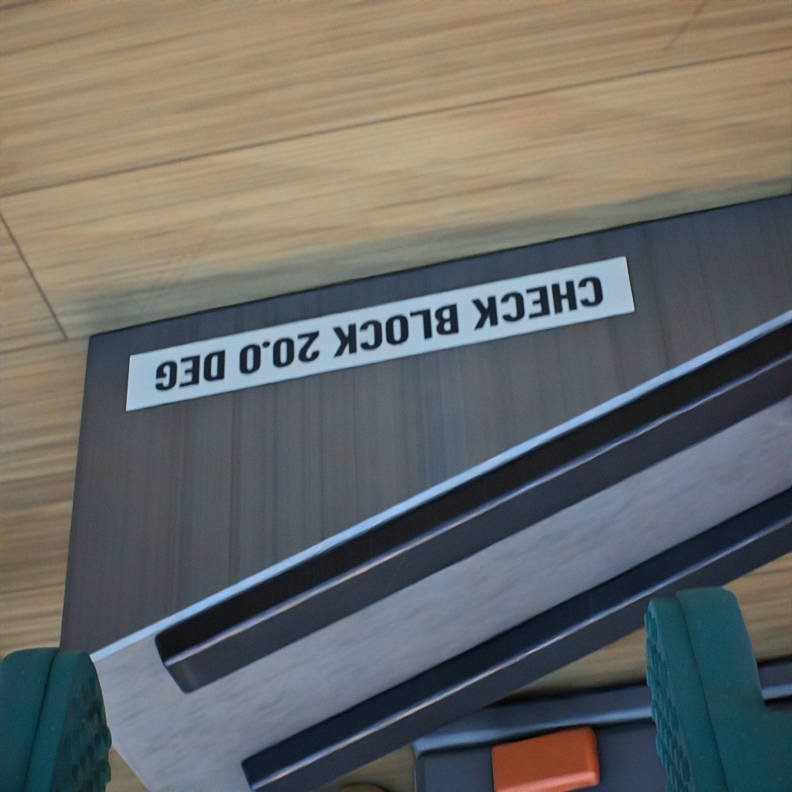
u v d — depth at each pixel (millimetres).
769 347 321
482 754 475
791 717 193
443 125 325
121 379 354
